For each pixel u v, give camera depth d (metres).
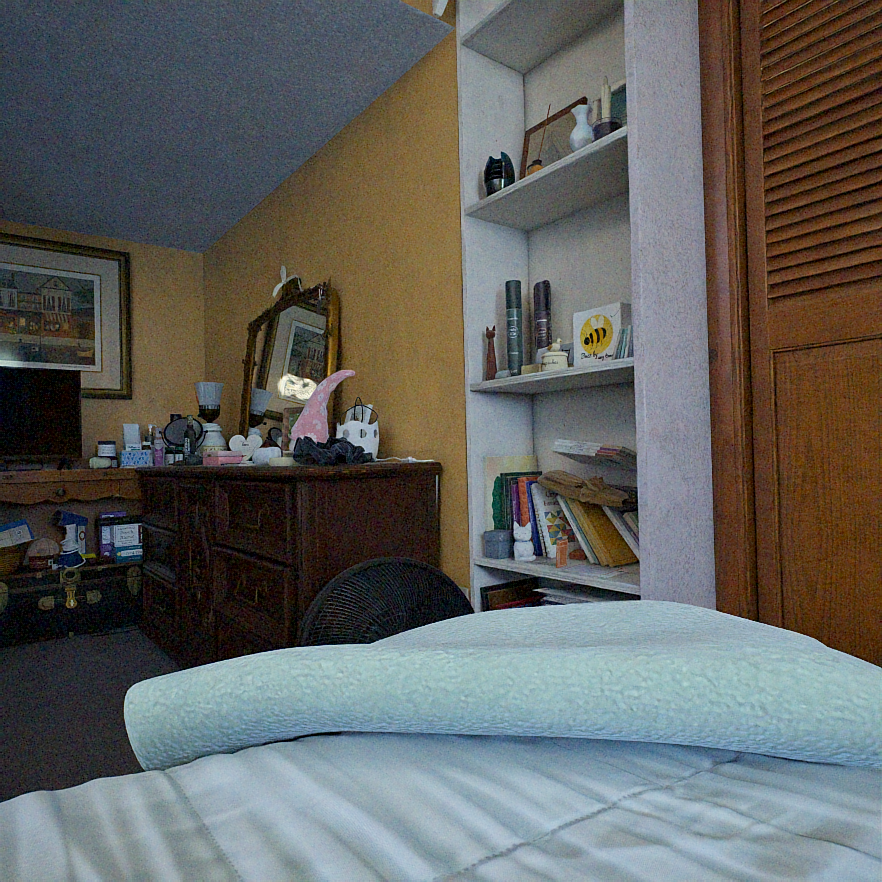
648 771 0.415
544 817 0.343
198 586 2.376
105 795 0.362
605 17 1.717
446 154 1.873
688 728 0.398
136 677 2.364
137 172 2.696
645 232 1.351
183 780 0.390
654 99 1.383
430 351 1.949
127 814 0.345
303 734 0.476
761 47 1.431
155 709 0.442
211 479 2.186
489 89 1.878
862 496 1.275
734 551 1.448
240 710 0.442
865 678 0.366
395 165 2.092
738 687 0.378
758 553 1.441
